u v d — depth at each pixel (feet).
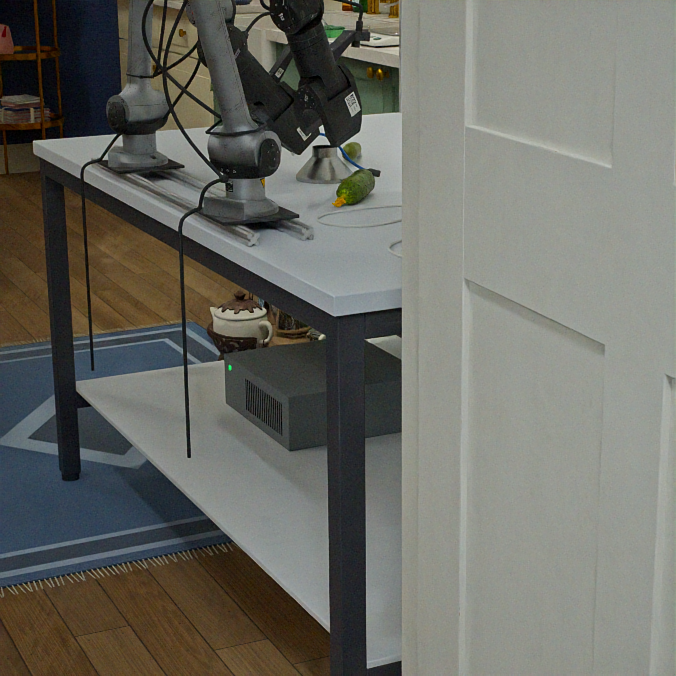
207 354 15.361
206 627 9.701
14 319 16.728
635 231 4.603
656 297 4.541
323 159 9.729
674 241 4.424
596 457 5.014
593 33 4.738
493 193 5.399
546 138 5.072
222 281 18.254
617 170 4.655
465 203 5.605
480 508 5.842
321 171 9.694
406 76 6.234
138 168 9.780
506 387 5.534
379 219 8.628
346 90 8.695
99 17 25.424
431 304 5.970
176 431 10.914
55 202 11.495
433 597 6.274
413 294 6.332
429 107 5.787
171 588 10.248
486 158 5.417
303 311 7.435
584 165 4.825
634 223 4.603
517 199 5.245
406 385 6.589
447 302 5.838
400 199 9.174
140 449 10.610
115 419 11.175
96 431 13.208
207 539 10.989
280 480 9.990
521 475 5.507
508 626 5.740
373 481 9.956
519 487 5.531
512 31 5.197
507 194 5.306
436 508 6.147
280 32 16.329
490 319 5.588
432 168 5.823
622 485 4.836
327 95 8.627
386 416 10.763
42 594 10.180
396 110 14.426
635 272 4.629
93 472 12.278
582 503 5.132
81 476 12.196
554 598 5.386
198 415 11.241
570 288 4.990
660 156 4.439
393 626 8.000
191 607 9.973
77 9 25.243
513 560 5.641
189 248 8.779
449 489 6.014
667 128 4.391
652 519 4.700
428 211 5.899
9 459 12.578
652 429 4.642
